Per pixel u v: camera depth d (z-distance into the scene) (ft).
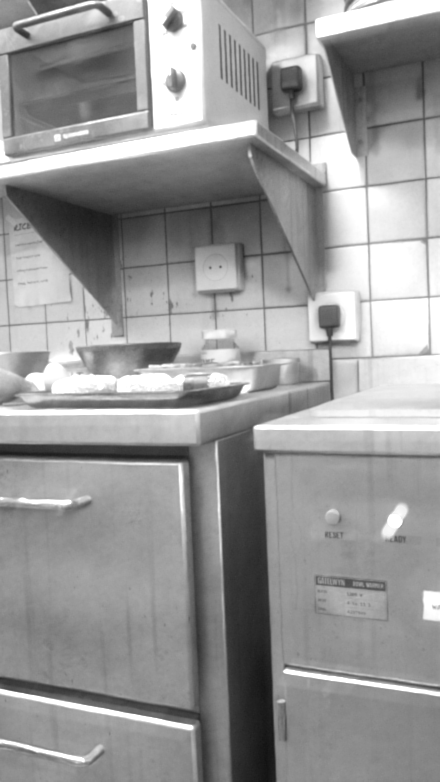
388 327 4.160
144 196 4.292
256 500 3.143
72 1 4.577
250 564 3.064
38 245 5.087
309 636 2.604
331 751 2.578
